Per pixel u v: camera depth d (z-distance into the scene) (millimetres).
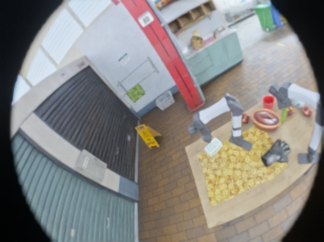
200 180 911
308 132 562
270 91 592
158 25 1629
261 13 2540
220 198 744
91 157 1552
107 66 2884
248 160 780
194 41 2405
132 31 2484
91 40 2402
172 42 1870
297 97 416
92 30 2262
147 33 1683
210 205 754
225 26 2593
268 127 738
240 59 2617
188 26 2566
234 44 2381
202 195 830
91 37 2358
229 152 906
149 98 3649
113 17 2195
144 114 3951
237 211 632
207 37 2730
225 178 808
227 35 2255
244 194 669
